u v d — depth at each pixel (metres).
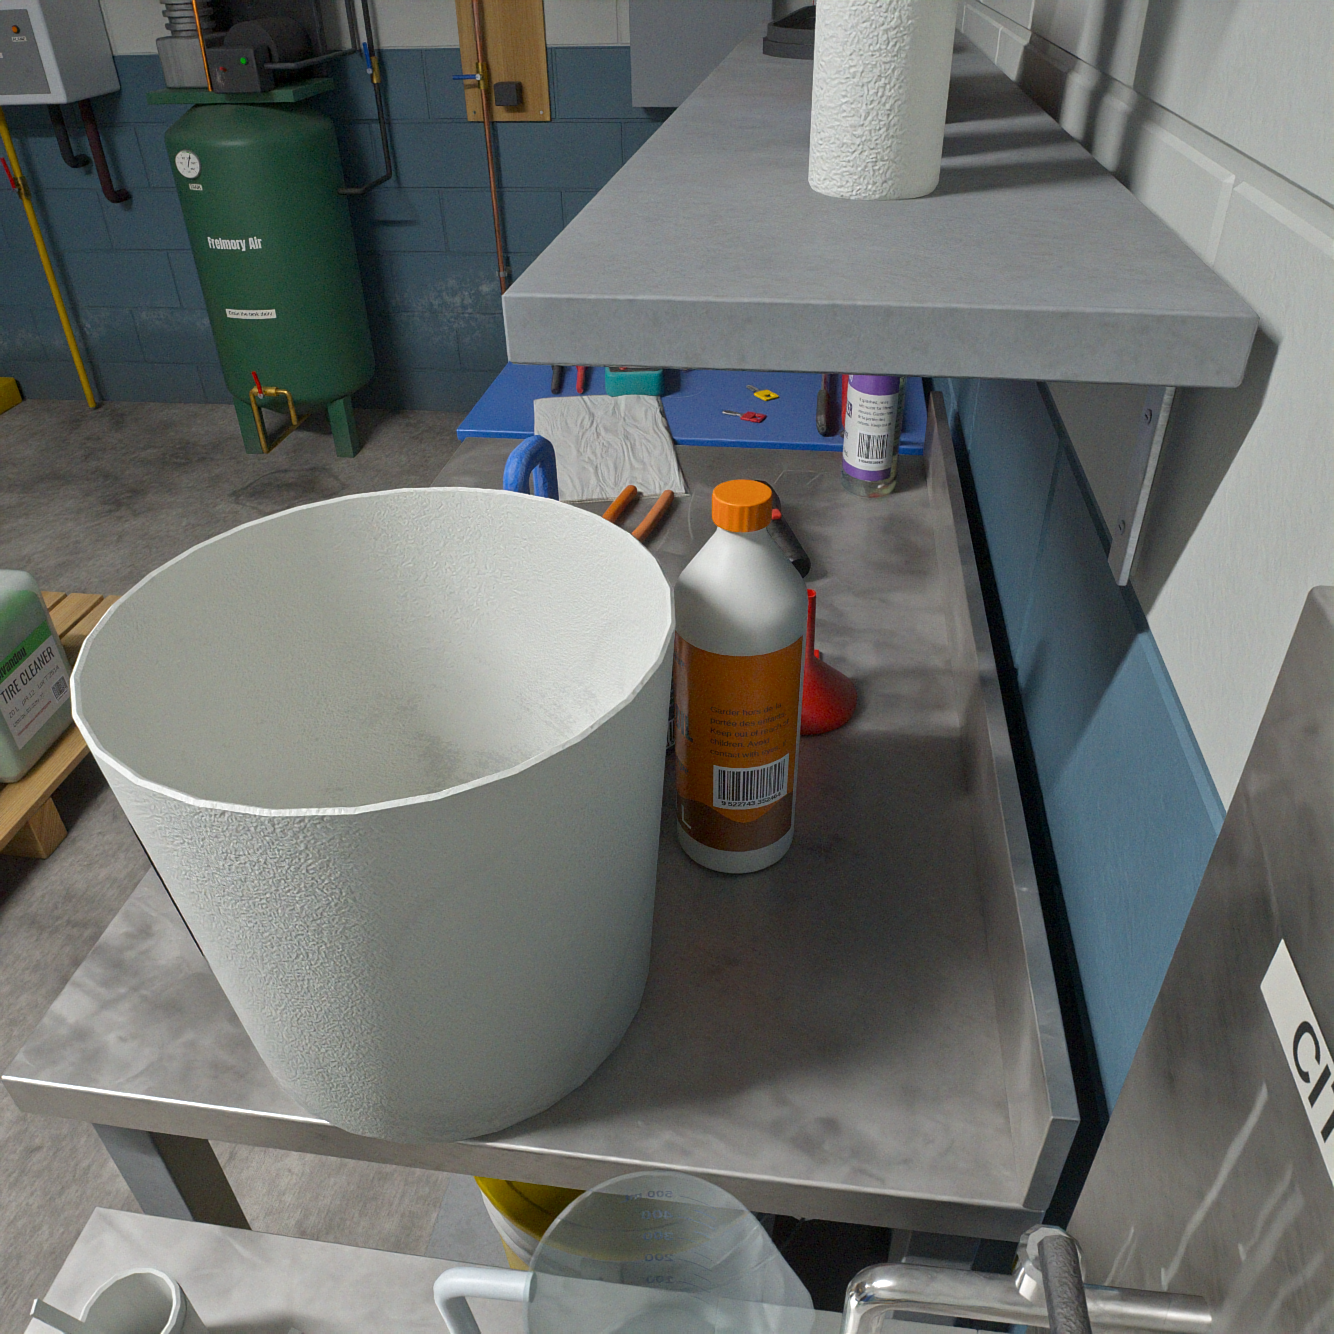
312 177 3.027
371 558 0.638
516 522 0.625
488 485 1.229
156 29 3.221
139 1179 0.686
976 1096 0.582
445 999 0.481
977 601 0.853
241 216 2.987
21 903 1.907
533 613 0.651
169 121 3.372
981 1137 0.562
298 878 0.420
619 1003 0.578
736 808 0.685
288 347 3.209
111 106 3.369
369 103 3.265
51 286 3.626
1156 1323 0.280
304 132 2.966
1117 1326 0.281
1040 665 0.729
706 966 0.659
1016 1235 0.544
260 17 3.015
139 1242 0.522
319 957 0.454
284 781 0.658
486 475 1.251
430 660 0.680
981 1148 0.557
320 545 0.621
